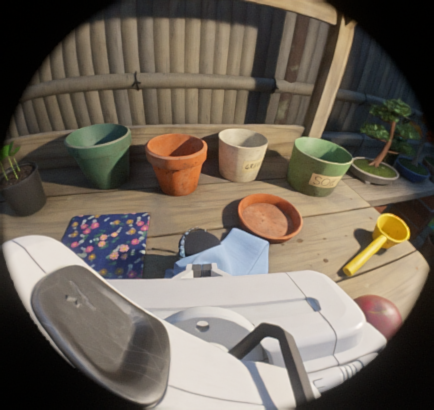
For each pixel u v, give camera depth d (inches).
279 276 5.80
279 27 20.95
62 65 18.20
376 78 27.93
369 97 29.28
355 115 31.85
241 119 27.67
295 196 16.72
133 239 11.69
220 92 24.66
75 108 21.44
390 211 40.06
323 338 3.34
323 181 15.54
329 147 18.05
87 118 22.66
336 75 16.96
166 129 17.66
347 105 30.02
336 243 12.88
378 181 21.69
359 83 28.11
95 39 17.56
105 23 16.95
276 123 29.13
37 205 12.52
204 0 17.83
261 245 11.54
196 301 4.63
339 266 11.42
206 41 20.54
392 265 11.56
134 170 17.90
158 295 4.85
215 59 22.14
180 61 21.33
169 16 18.27
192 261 7.83
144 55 19.99
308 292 4.87
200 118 26.29
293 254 11.95
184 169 13.47
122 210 13.70
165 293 4.95
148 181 16.72
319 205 16.01
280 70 24.47
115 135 16.18
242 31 20.67
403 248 12.79
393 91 29.89
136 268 10.22
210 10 18.54
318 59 24.34
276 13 19.96
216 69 22.81
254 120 28.39
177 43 20.00
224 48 21.45
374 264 11.62
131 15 17.10
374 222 14.88
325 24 21.38
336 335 3.36
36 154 15.73
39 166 16.48
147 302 4.54
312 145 18.62
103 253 10.70
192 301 4.63
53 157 16.40
